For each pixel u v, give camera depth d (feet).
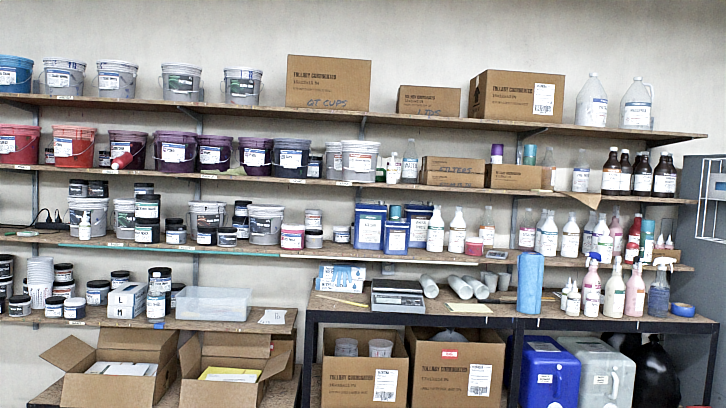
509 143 9.030
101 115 8.649
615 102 9.063
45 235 7.790
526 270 7.341
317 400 7.641
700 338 8.039
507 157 9.049
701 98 9.135
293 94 7.557
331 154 8.252
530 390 7.385
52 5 8.459
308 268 9.037
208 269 8.953
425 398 7.333
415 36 8.799
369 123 8.882
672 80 9.081
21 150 7.741
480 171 8.059
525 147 8.207
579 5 8.891
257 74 7.916
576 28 8.922
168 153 7.404
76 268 8.838
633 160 9.166
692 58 9.067
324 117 8.195
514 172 8.103
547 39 8.913
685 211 8.579
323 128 8.851
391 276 9.121
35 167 7.396
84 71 7.968
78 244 7.510
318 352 9.170
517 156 9.004
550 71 8.961
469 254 8.145
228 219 8.899
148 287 8.108
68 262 8.823
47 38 8.499
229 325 7.860
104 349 8.071
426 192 9.029
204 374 7.743
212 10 8.598
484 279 8.854
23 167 7.383
